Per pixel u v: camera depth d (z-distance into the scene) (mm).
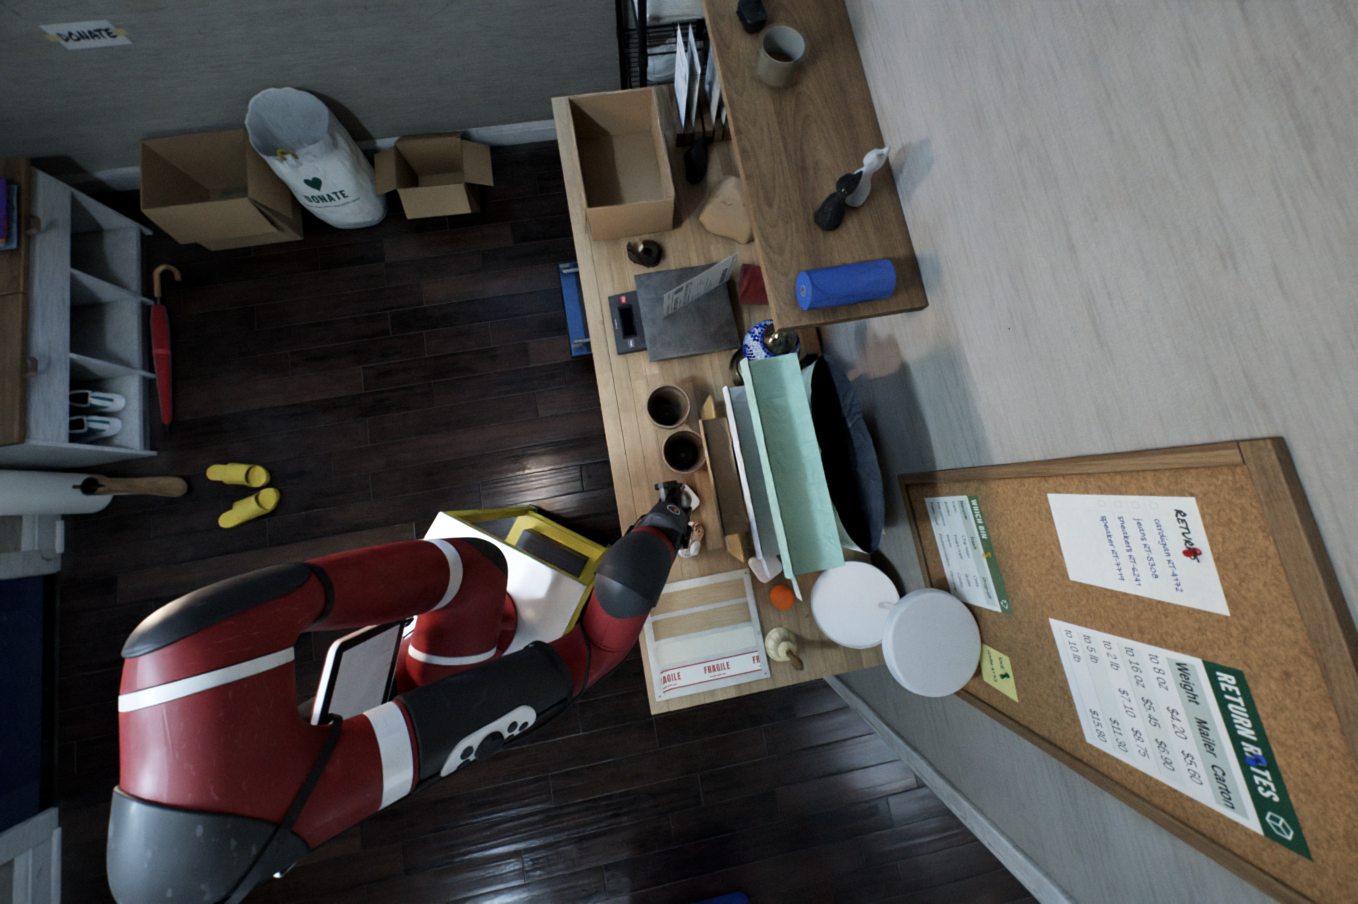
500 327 2142
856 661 1132
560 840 1829
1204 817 499
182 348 2051
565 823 1839
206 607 367
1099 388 541
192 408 2013
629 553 599
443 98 1997
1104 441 546
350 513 1979
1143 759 555
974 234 685
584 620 633
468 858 1803
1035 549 661
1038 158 567
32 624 1786
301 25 1630
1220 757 473
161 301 2078
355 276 2143
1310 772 406
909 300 809
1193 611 475
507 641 1054
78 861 1735
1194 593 471
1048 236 571
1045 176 562
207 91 1793
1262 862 453
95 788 1774
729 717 1932
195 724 337
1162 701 521
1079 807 675
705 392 1217
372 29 1683
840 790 1911
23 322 1591
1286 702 414
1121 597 548
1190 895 538
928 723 1059
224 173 2094
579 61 1942
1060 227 554
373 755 410
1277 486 391
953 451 814
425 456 2033
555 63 1932
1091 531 571
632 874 1824
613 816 1852
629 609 579
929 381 846
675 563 1145
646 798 1868
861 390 1102
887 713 1267
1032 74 556
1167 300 460
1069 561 609
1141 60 447
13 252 1618
